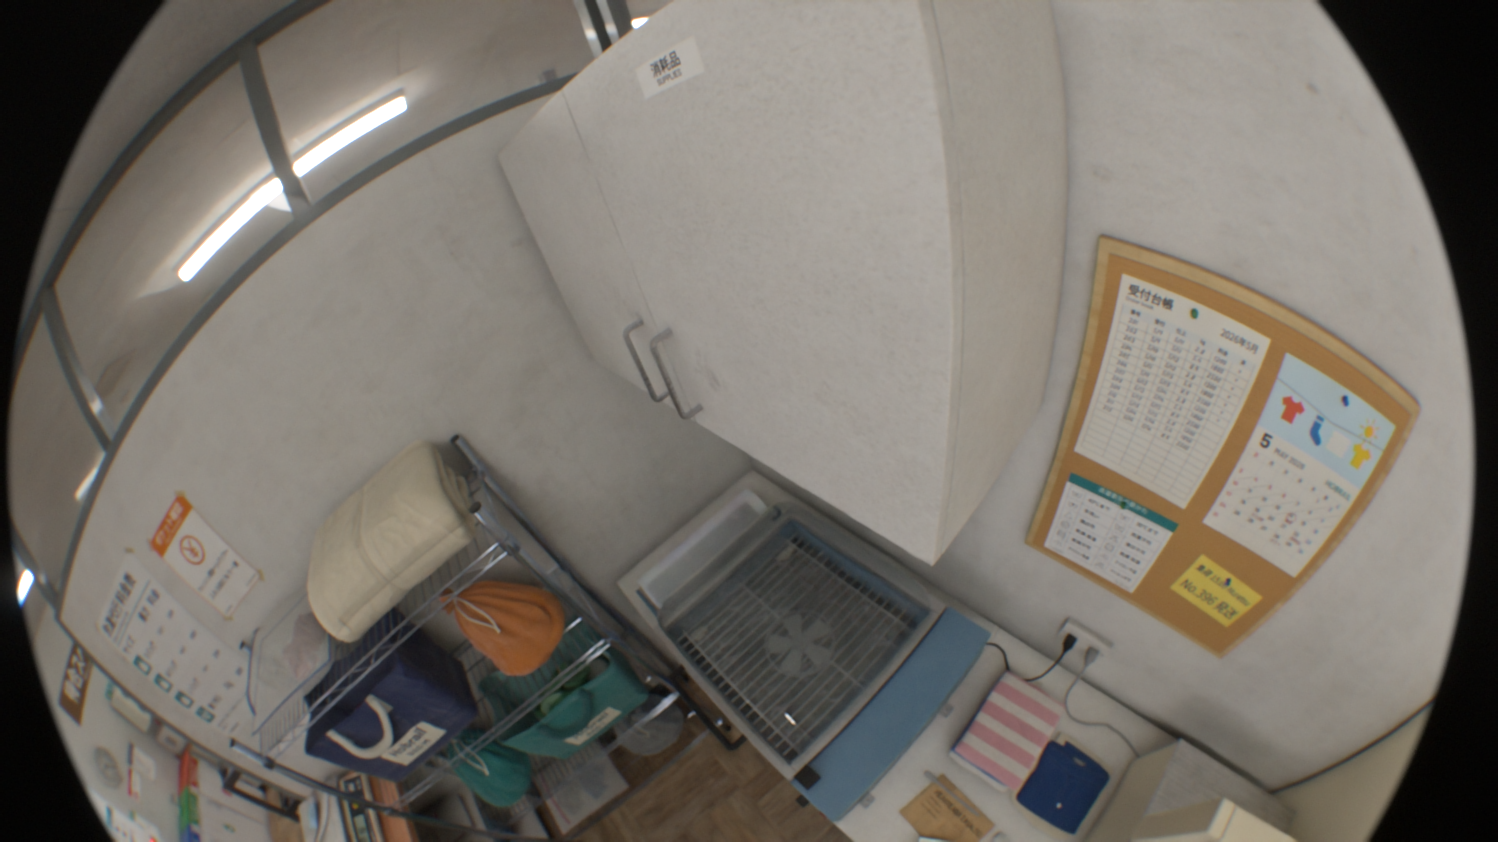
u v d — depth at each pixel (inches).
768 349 16.40
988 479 17.60
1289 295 6.78
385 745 25.52
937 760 29.77
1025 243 11.17
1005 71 7.14
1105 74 8.41
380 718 25.86
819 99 7.82
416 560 24.05
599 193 18.26
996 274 10.31
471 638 34.03
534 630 35.57
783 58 7.53
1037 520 25.41
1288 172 4.24
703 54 8.80
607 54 11.00
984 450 15.31
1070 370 18.60
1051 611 29.74
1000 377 13.51
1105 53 7.73
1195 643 17.19
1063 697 29.30
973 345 10.81
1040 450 23.12
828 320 12.84
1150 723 23.57
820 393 15.61
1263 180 5.51
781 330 15.00
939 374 10.76
